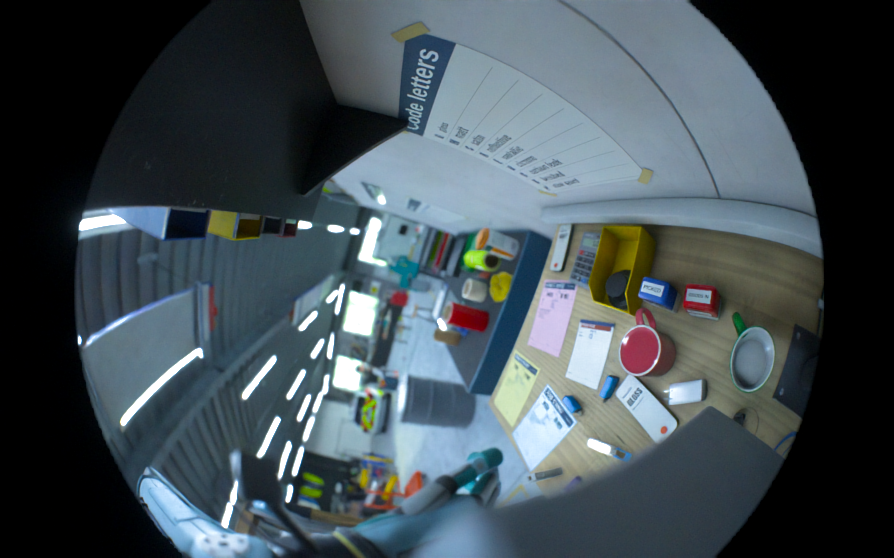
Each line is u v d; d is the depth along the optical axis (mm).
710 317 201
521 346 727
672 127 130
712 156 113
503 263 1176
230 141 133
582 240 555
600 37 82
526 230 1042
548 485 405
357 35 147
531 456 504
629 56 84
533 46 132
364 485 4432
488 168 523
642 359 263
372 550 78
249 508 298
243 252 2664
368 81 258
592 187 393
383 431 8009
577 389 462
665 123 133
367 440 10755
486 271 1351
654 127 152
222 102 88
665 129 142
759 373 85
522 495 1363
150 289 843
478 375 1121
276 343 4692
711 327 205
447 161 559
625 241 430
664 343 246
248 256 2765
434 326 5346
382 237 8082
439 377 4074
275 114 185
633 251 404
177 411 1048
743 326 115
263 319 3902
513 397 676
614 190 356
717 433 59
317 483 6696
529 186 540
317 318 8689
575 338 522
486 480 163
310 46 147
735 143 63
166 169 63
